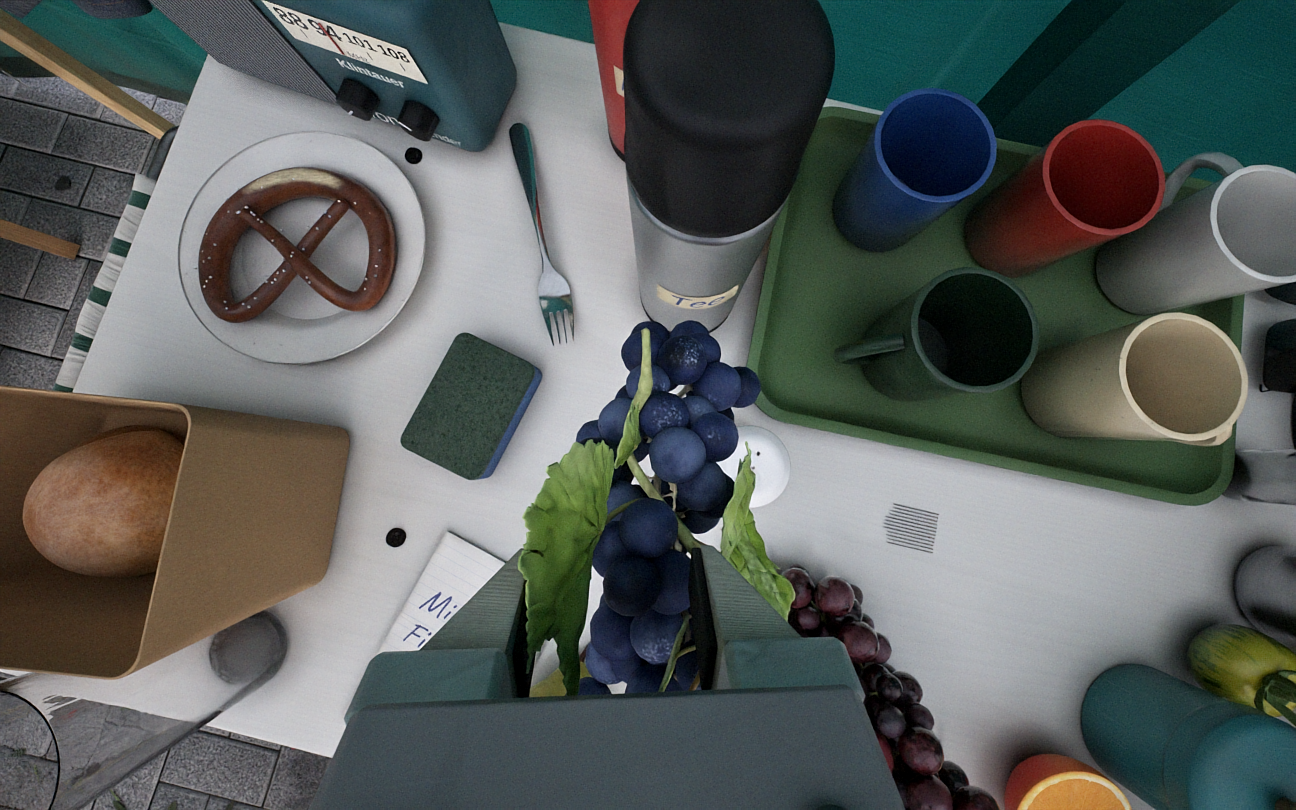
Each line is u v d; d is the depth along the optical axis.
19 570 0.351
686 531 0.142
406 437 0.374
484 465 0.373
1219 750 0.303
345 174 0.419
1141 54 0.426
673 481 0.145
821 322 0.420
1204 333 0.329
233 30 0.361
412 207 0.412
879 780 0.058
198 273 0.391
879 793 0.057
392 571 0.393
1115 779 0.369
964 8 0.521
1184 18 0.390
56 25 1.007
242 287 0.411
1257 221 0.369
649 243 0.256
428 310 0.419
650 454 0.146
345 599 0.390
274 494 0.322
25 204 1.216
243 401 0.408
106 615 0.303
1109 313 0.424
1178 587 0.399
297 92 0.442
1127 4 0.390
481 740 0.060
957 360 0.398
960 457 0.388
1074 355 0.363
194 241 0.406
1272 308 0.430
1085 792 0.340
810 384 0.413
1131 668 0.382
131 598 0.329
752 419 0.412
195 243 0.406
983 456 0.388
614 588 0.122
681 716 0.063
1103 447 0.410
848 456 0.409
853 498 0.405
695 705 0.065
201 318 0.398
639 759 0.059
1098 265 0.423
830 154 0.439
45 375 1.165
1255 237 0.373
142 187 0.461
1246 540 0.405
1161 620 0.396
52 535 0.295
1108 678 0.382
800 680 0.083
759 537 0.163
